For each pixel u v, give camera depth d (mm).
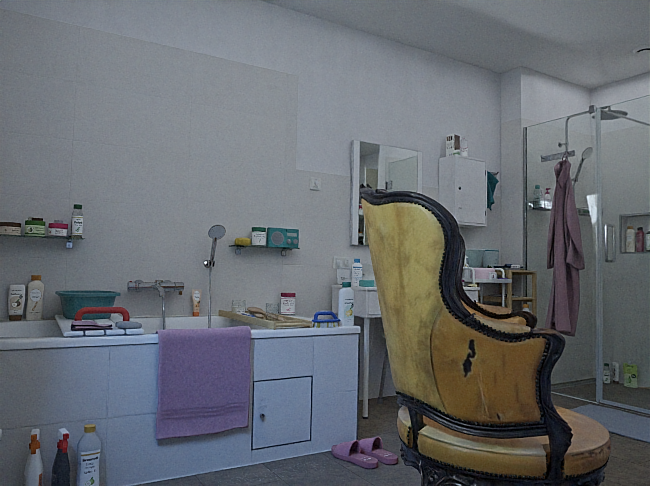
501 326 1298
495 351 1301
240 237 3061
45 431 1862
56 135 2586
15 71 2503
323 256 3341
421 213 1364
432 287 1360
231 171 3048
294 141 3266
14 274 2471
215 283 2973
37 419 1851
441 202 3832
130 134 2767
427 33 3588
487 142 4163
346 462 2307
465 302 1936
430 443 1412
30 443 1778
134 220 2761
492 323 1304
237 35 3109
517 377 1288
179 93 2909
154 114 2835
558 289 3543
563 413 1588
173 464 2087
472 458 1328
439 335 1359
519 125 4076
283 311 3088
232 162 3053
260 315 2562
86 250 2637
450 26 3476
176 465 2093
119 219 2723
